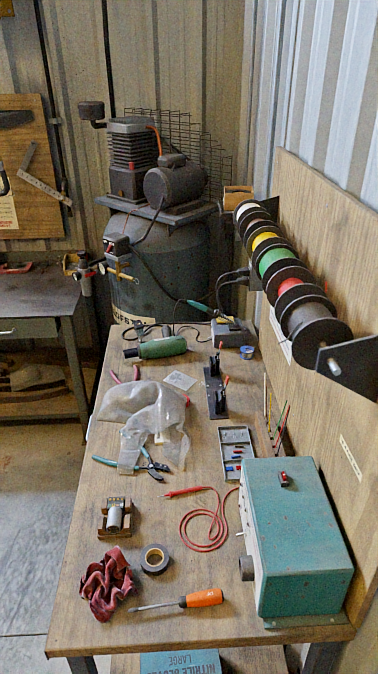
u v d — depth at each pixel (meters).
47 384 2.481
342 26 0.878
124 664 1.340
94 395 2.815
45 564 1.865
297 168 1.078
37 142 2.183
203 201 1.973
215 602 0.859
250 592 0.892
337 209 0.830
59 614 0.861
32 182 2.260
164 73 2.099
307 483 0.922
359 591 0.790
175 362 1.583
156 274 1.906
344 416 0.831
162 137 1.943
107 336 2.892
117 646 0.814
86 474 1.155
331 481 0.915
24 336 2.038
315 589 0.792
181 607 0.856
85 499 1.088
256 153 1.669
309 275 0.833
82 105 1.824
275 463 0.969
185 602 0.857
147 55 2.035
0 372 2.582
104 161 2.302
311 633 0.827
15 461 2.353
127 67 2.079
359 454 0.769
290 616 0.847
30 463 2.340
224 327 1.654
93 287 2.682
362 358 0.645
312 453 1.038
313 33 1.066
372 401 0.693
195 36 2.002
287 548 0.799
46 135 2.167
